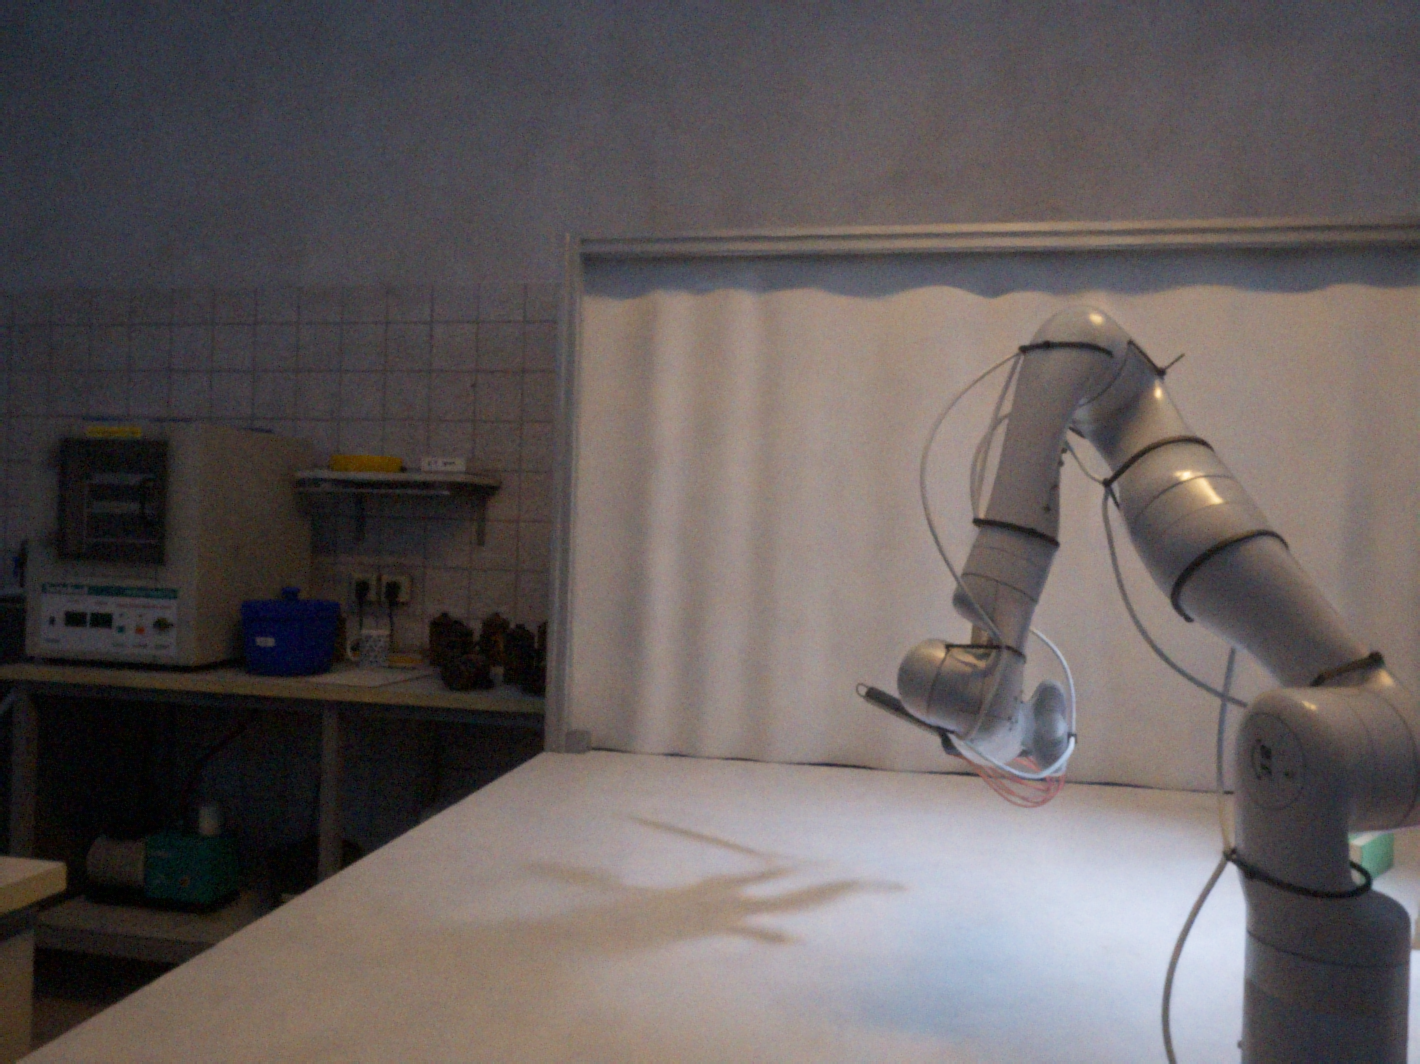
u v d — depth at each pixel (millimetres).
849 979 1021
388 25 3355
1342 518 1808
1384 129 2819
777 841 1469
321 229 3396
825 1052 875
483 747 3277
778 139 3122
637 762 1937
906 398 1941
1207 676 1849
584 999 960
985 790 1803
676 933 1123
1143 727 1872
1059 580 1904
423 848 1389
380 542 3345
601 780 1791
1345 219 1767
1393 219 1754
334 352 3377
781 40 3121
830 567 1977
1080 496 1891
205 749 3456
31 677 2766
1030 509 927
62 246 3574
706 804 1655
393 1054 851
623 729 2035
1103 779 1895
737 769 1905
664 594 2018
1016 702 903
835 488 1974
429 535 3313
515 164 3274
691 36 3172
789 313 1978
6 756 2906
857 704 1970
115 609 2788
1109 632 1892
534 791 1703
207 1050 848
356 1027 894
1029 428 945
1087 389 943
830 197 3092
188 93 3487
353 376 3364
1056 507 933
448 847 1396
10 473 3599
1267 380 1846
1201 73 2904
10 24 3616
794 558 1971
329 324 3381
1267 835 677
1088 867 1394
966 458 1933
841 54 3088
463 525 3292
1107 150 2949
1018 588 917
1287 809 662
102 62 3548
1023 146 2992
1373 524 1812
